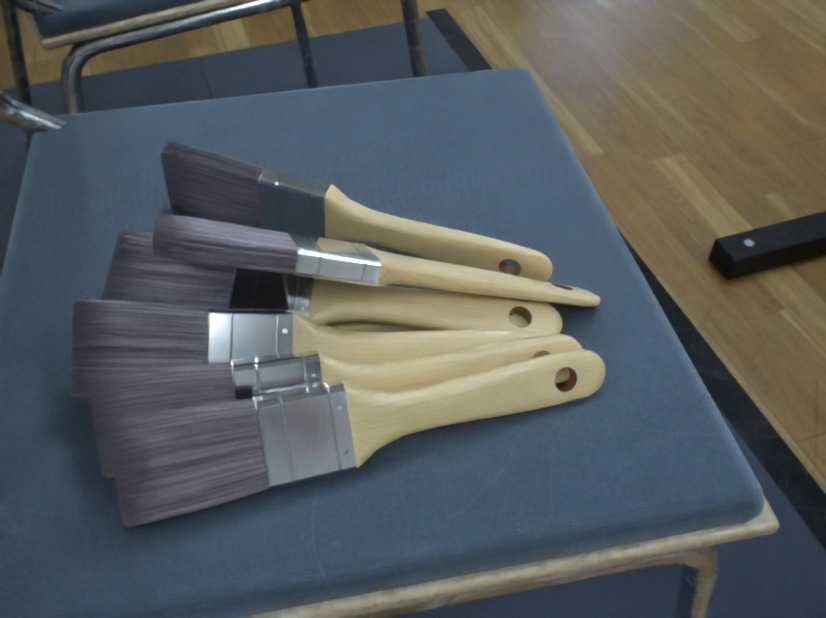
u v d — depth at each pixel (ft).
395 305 1.439
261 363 1.283
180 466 1.201
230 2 2.569
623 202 4.138
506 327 1.455
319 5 5.618
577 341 1.496
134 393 1.248
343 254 1.314
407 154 1.895
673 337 1.509
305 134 1.952
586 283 1.600
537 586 1.288
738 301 3.655
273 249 1.268
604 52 5.169
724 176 4.284
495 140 1.933
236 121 1.990
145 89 4.859
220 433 1.211
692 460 1.319
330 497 1.274
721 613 2.661
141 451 1.183
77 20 2.394
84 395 1.314
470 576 1.239
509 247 1.541
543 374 1.359
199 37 5.315
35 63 5.095
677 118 4.657
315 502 1.268
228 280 1.424
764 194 4.179
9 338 1.505
